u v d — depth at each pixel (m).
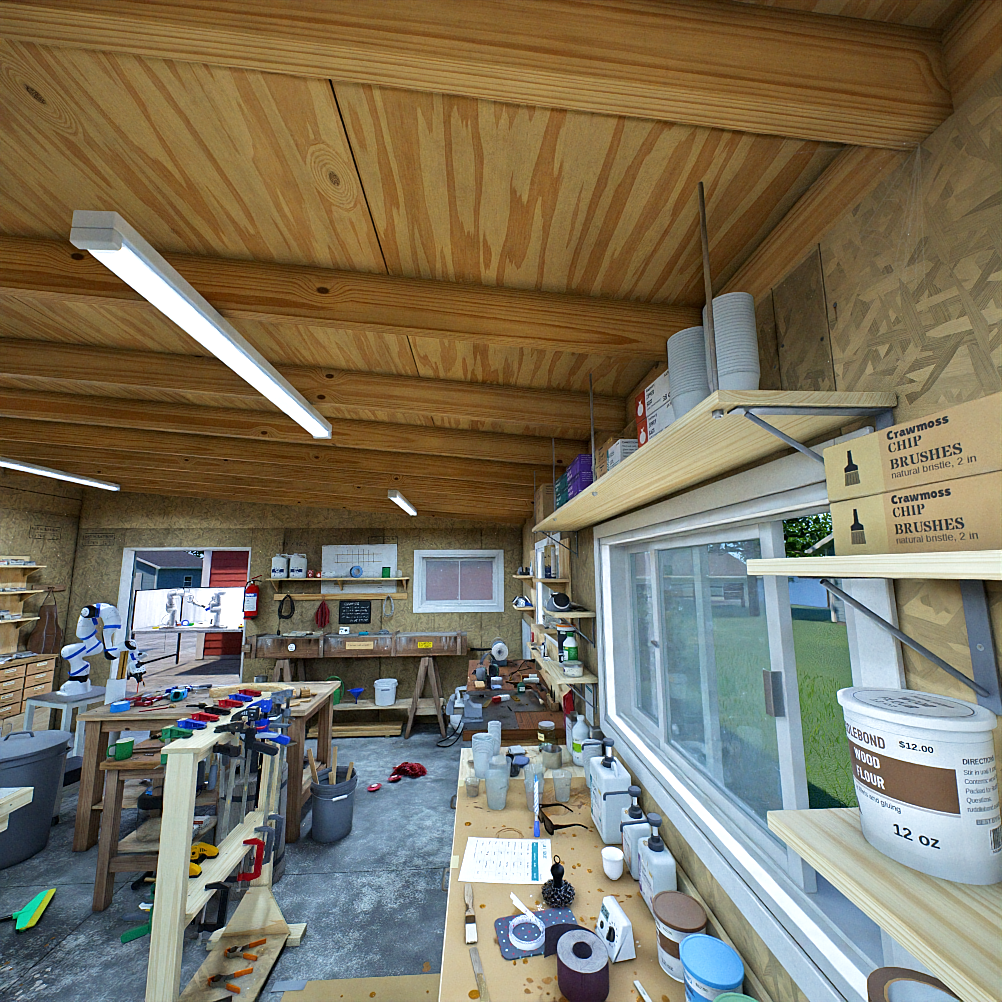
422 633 5.151
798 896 0.858
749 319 0.750
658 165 0.780
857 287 0.665
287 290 1.113
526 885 1.289
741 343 0.742
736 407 0.595
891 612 0.599
